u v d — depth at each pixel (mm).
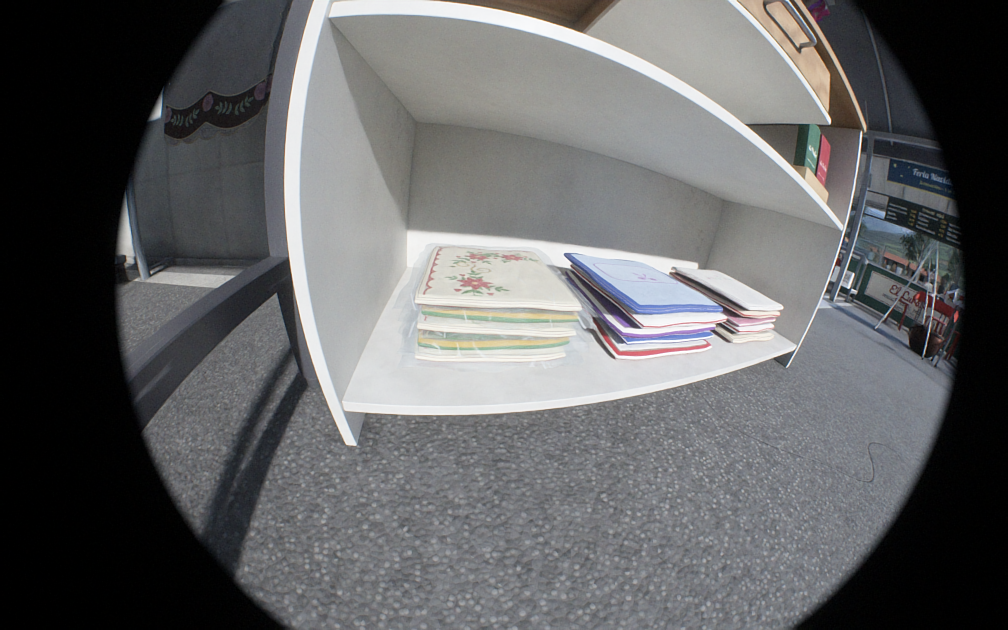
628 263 626
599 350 430
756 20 169
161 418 109
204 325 103
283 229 221
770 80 268
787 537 161
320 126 150
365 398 244
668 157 486
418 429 307
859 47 749
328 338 212
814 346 766
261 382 270
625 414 399
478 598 133
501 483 260
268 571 76
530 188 651
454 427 325
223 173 450
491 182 619
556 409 393
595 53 167
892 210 2227
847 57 957
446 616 111
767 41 188
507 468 282
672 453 324
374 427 287
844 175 399
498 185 626
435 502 219
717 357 455
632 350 413
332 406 221
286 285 244
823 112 258
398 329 382
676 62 345
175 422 124
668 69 379
